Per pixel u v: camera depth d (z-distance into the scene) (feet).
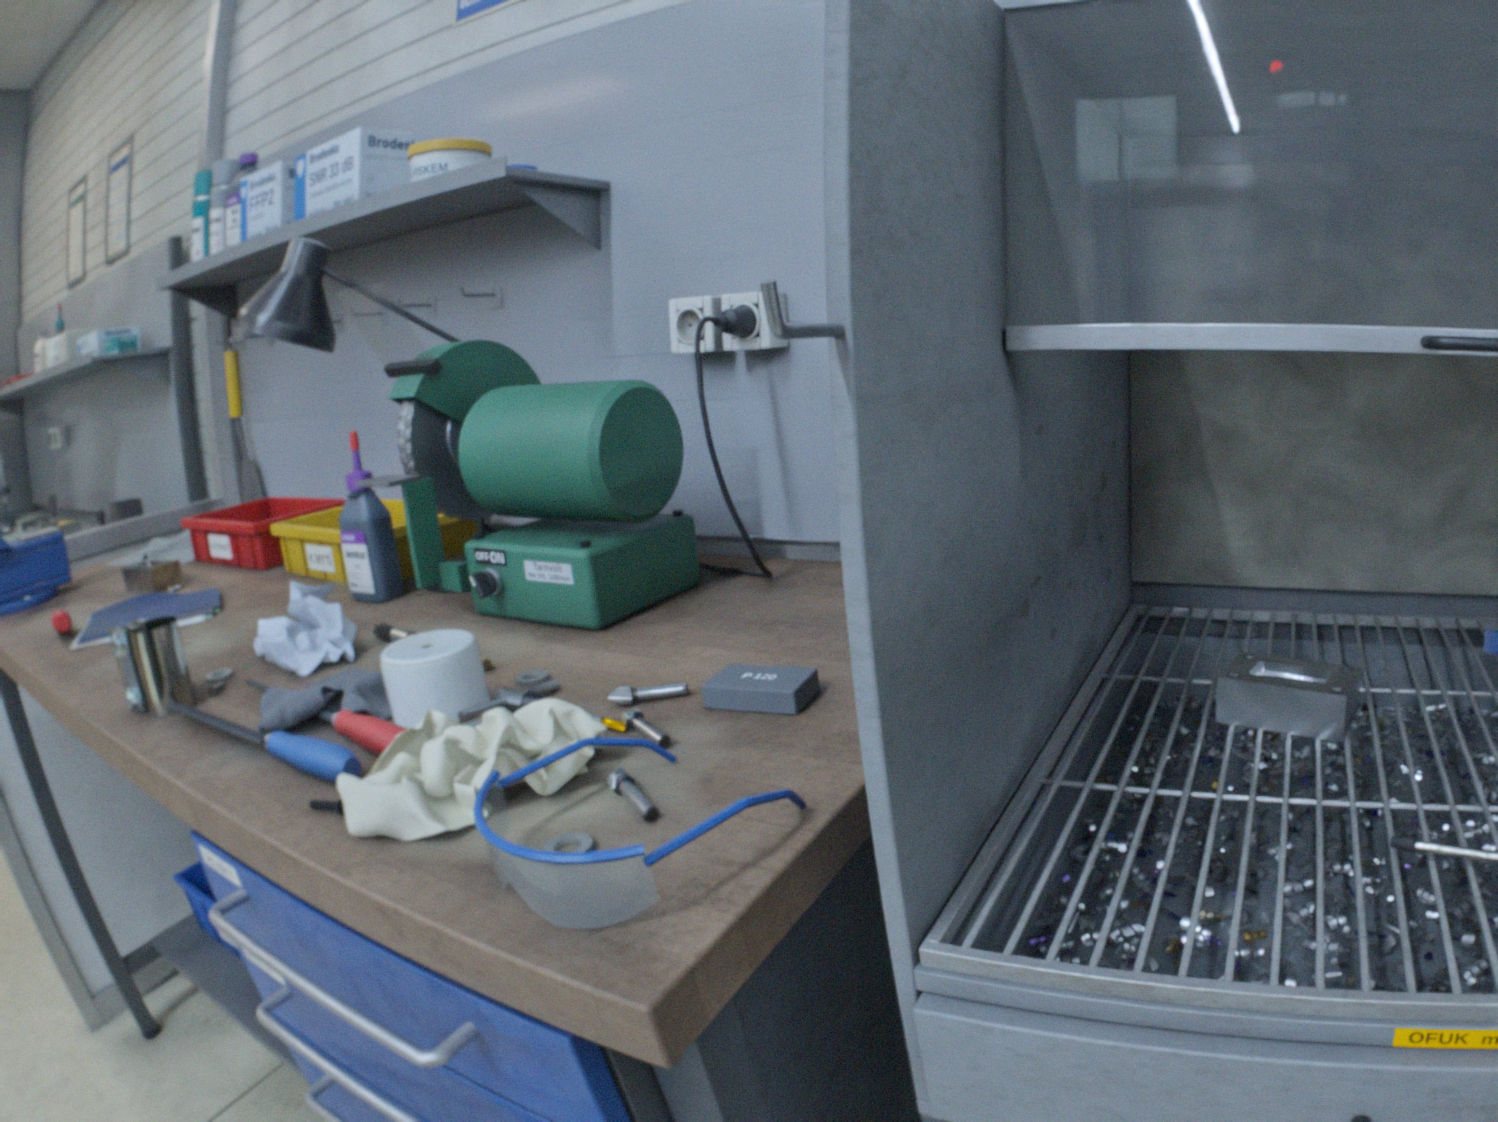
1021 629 1.912
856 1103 2.057
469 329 3.575
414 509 2.541
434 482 2.697
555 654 2.388
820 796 1.684
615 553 2.662
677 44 3.088
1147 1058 1.241
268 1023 1.292
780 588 3.112
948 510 1.483
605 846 1.442
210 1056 3.013
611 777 1.646
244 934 1.224
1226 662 3.144
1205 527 3.095
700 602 2.932
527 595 2.622
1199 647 2.737
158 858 3.599
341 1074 1.235
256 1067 3.107
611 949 1.165
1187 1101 1.248
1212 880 2.093
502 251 3.495
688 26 3.063
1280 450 2.989
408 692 1.717
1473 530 2.917
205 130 3.811
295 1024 1.476
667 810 1.589
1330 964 1.761
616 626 2.658
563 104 3.240
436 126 3.399
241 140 3.916
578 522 2.947
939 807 1.462
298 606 2.151
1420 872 2.080
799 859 1.485
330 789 1.486
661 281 3.314
